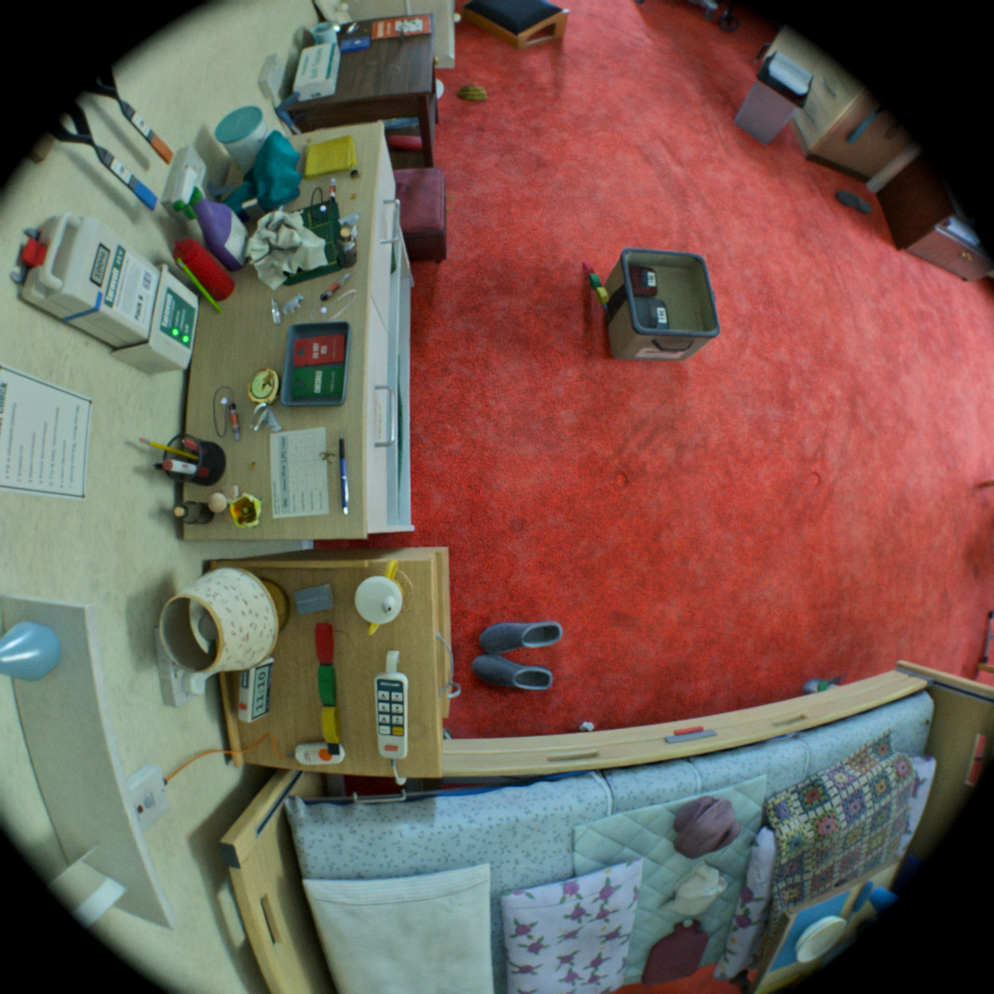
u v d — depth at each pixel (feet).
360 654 3.159
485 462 5.576
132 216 1.967
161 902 1.237
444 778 4.759
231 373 2.787
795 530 5.574
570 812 3.397
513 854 3.273
